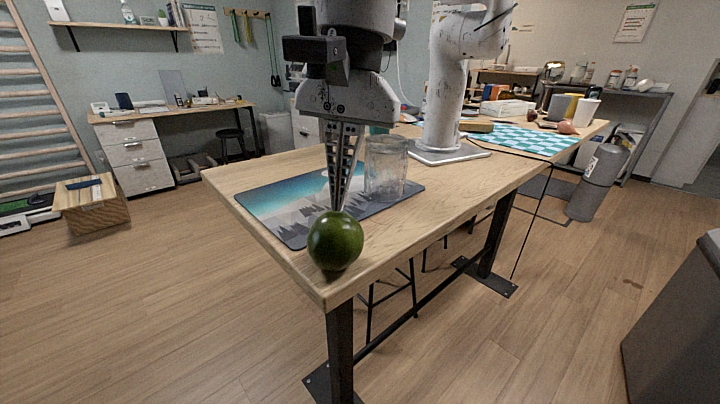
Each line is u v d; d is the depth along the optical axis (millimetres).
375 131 826
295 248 382
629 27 2714
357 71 256
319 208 479
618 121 3001
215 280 1629
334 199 319
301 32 200
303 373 1166
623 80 2871
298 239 400
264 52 3184
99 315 1402
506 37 585
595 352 1265
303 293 1552
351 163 294
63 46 2183
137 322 1370
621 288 1616
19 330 1319
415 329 1360
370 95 258
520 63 3512
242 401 1069
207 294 1535
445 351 1262
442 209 490
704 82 2485
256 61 3164
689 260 1014
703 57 2447
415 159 716
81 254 1814
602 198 2137
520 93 3429
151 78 2612
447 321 1403
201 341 1287
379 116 262
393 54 2079
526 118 1196
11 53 2030
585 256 1870
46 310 1423
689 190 2823
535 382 1146
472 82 4037
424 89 1978
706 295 875
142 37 2465
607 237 2070
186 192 2621
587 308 1486
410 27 1904
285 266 377
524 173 645
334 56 199
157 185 2527
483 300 1525
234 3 2819
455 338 1320
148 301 1485
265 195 519
